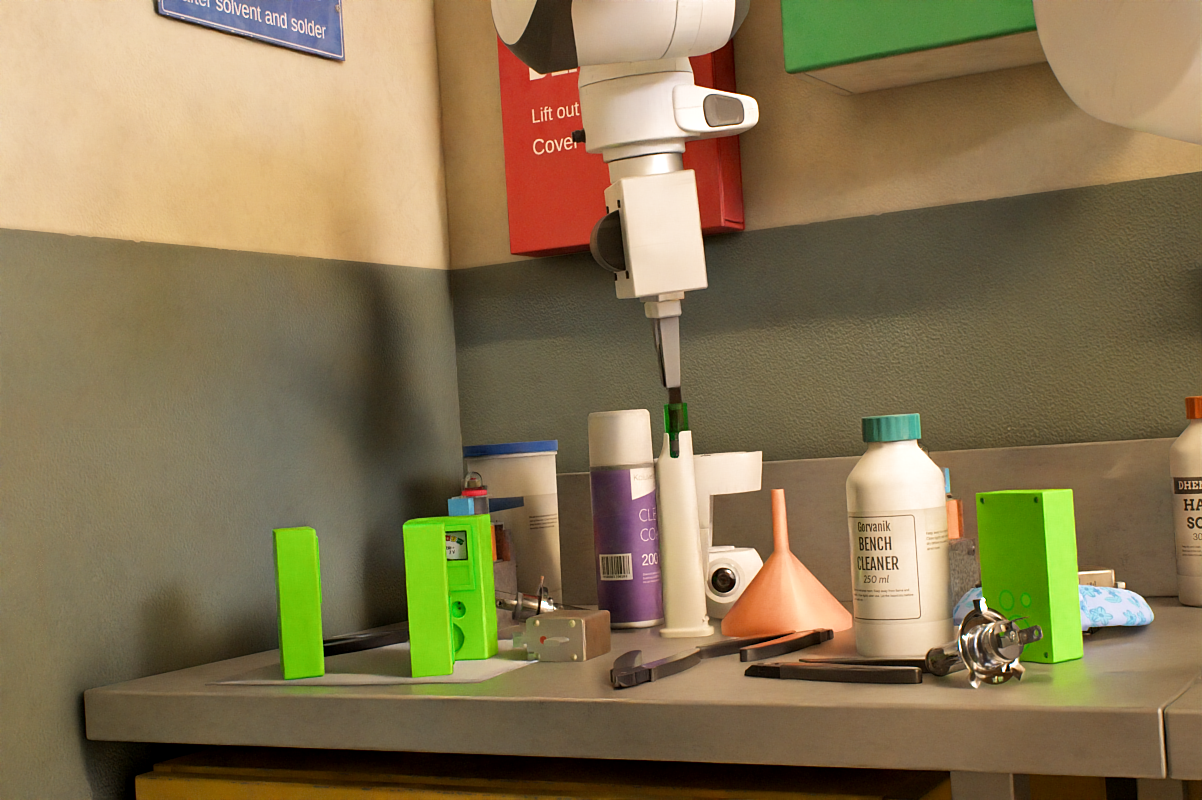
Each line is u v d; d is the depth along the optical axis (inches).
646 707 39.71
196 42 55.12
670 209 49.35
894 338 58.16
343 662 50.44
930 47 51.80
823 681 40.59
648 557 54.68
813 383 59.65
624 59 47.22
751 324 60.77
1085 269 54.97
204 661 53.65
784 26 54.02
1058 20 21.71
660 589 55.14
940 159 57.26
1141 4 20.53
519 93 62.77
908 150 57.80
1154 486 53.23
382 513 62.21
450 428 66.37
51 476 48.69
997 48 52.53
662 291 49.46
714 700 38.93
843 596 58.36
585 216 61.49
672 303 50.40
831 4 53.23
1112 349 54.60
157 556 52.15
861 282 58.71
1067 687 37.27
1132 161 54.18
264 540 56.48
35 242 48.71
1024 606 41.44
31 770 47.39
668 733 39.44
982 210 56.59
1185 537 50.04
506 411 65.90
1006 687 37.84
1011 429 56.24
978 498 42.57
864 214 58.61
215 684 47.55
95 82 51.14
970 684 38.61
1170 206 53.64
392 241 63.81
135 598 51.24
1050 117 55.43
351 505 60.65
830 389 59.34
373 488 61.83
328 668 49.24
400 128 64.72
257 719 45.49
